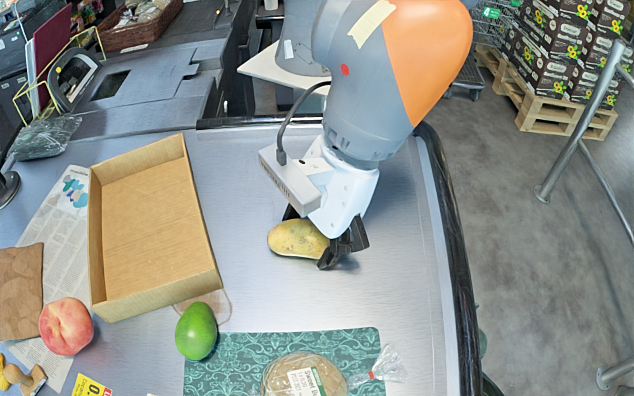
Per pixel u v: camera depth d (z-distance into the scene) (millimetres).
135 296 434
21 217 580
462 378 397
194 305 447
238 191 619
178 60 908
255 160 664
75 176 648
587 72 1665
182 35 1022
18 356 401
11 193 607
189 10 1179
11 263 469
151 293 444
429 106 341
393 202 605
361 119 350
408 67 297
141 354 437
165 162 656
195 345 399
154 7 1068
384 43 288
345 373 431
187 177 632
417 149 687
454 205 558
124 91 825
